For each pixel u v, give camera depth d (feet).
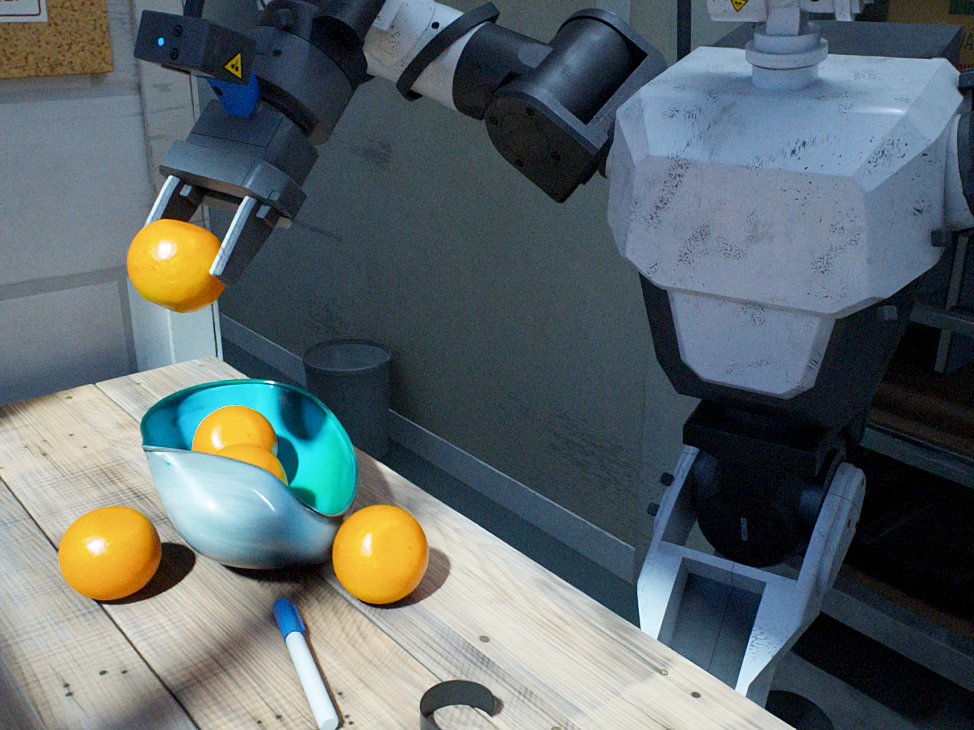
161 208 2.461
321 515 2.407
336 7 2.378
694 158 2.641
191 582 2.508
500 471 8.765
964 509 7.358
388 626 2.348
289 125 2.386
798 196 2.541
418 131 8.557
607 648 2.279
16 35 3.316
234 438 2.738
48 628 2.332
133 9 3.542
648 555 3.311
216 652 2.256
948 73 2.697
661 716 2.075
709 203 2.677
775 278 2.683
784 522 3.217
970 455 5.611
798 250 2.611
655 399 7.079
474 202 8.189
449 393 9.100
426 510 2.843
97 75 3.558
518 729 2.037
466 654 2.255
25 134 3.461
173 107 3.721
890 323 2.749
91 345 3.822
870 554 6.557
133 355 3.943
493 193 7.977
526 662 2.231
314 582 2.511
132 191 3.750
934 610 6.238
